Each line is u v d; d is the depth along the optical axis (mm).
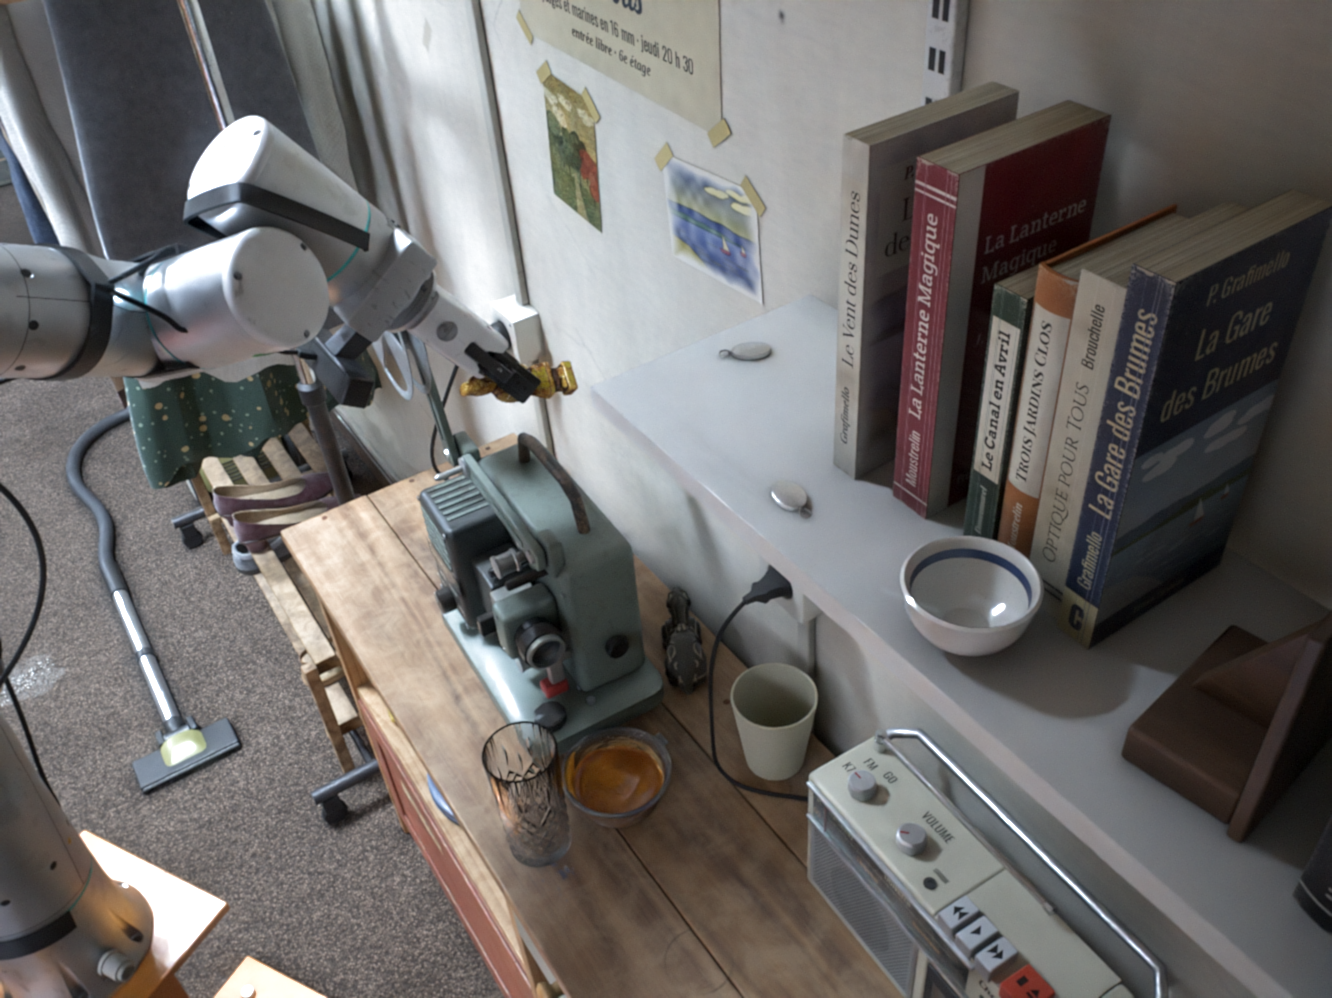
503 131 1376
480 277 1655
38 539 862
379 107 1732
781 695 1248
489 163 1453
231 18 1482
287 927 1945
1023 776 580
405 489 1675
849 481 755
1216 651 591
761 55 895
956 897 928
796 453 782
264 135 937
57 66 1501
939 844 966
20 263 870
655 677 1305
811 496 746
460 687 1373
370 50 1663
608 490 1563
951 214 592
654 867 1168
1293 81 553
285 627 2308
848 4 790
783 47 868
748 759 1235
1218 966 869
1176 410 544
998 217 610
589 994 1070
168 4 1444
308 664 1982
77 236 1608
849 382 715
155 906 1238
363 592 1513
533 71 1243
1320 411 611
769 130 925
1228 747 545
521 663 1284
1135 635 635
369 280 1025
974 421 695
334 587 1524
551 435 1670
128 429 3136
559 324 1471
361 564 1556
